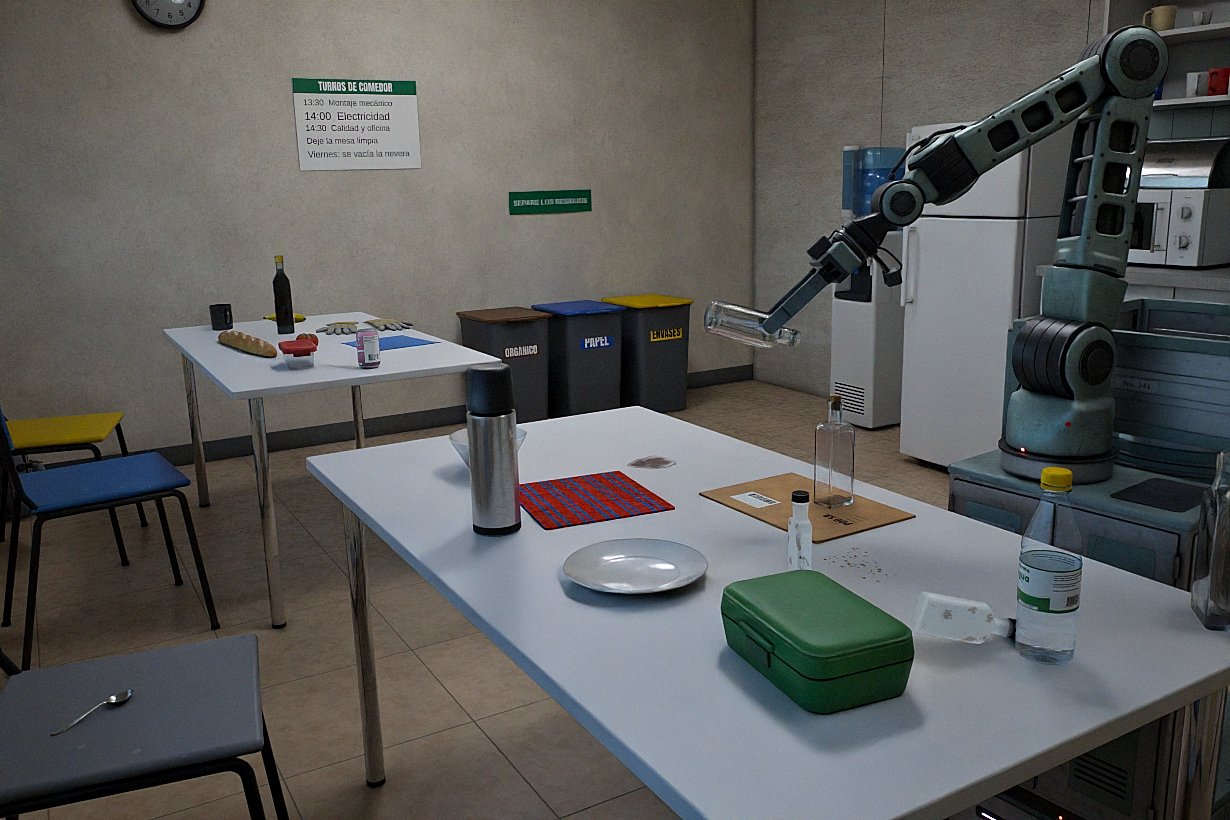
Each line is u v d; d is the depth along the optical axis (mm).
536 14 5249
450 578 1416
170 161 4509
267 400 4908
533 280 5510
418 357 3210
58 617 3100
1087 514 1531
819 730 1006
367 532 3782
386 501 1766
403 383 5240
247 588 3285
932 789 905
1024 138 1549
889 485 4178
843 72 5366
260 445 2859
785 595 1146
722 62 5871
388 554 3552
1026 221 3849
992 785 929
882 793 902
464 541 1560
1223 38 3664
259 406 2839
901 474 4325
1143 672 1103
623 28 5514
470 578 1414
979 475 1673
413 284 5173
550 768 2237
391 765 2265
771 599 1137
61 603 3205
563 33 5343
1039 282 3942
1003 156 1550
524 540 1557
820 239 1594
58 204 4321
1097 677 1095
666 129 5762
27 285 4317
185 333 3880
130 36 4345
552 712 2472
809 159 5682
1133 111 1547
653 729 1016
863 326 4982
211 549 3648
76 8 4229
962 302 4083
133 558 3579
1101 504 1511
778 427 5178
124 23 4326
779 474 1863
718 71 5868
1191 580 1441
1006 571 1389
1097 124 1577
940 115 4851
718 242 6082
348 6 4773
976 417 4099
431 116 5066
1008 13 4455
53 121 4259
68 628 3020
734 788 915
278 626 2978
